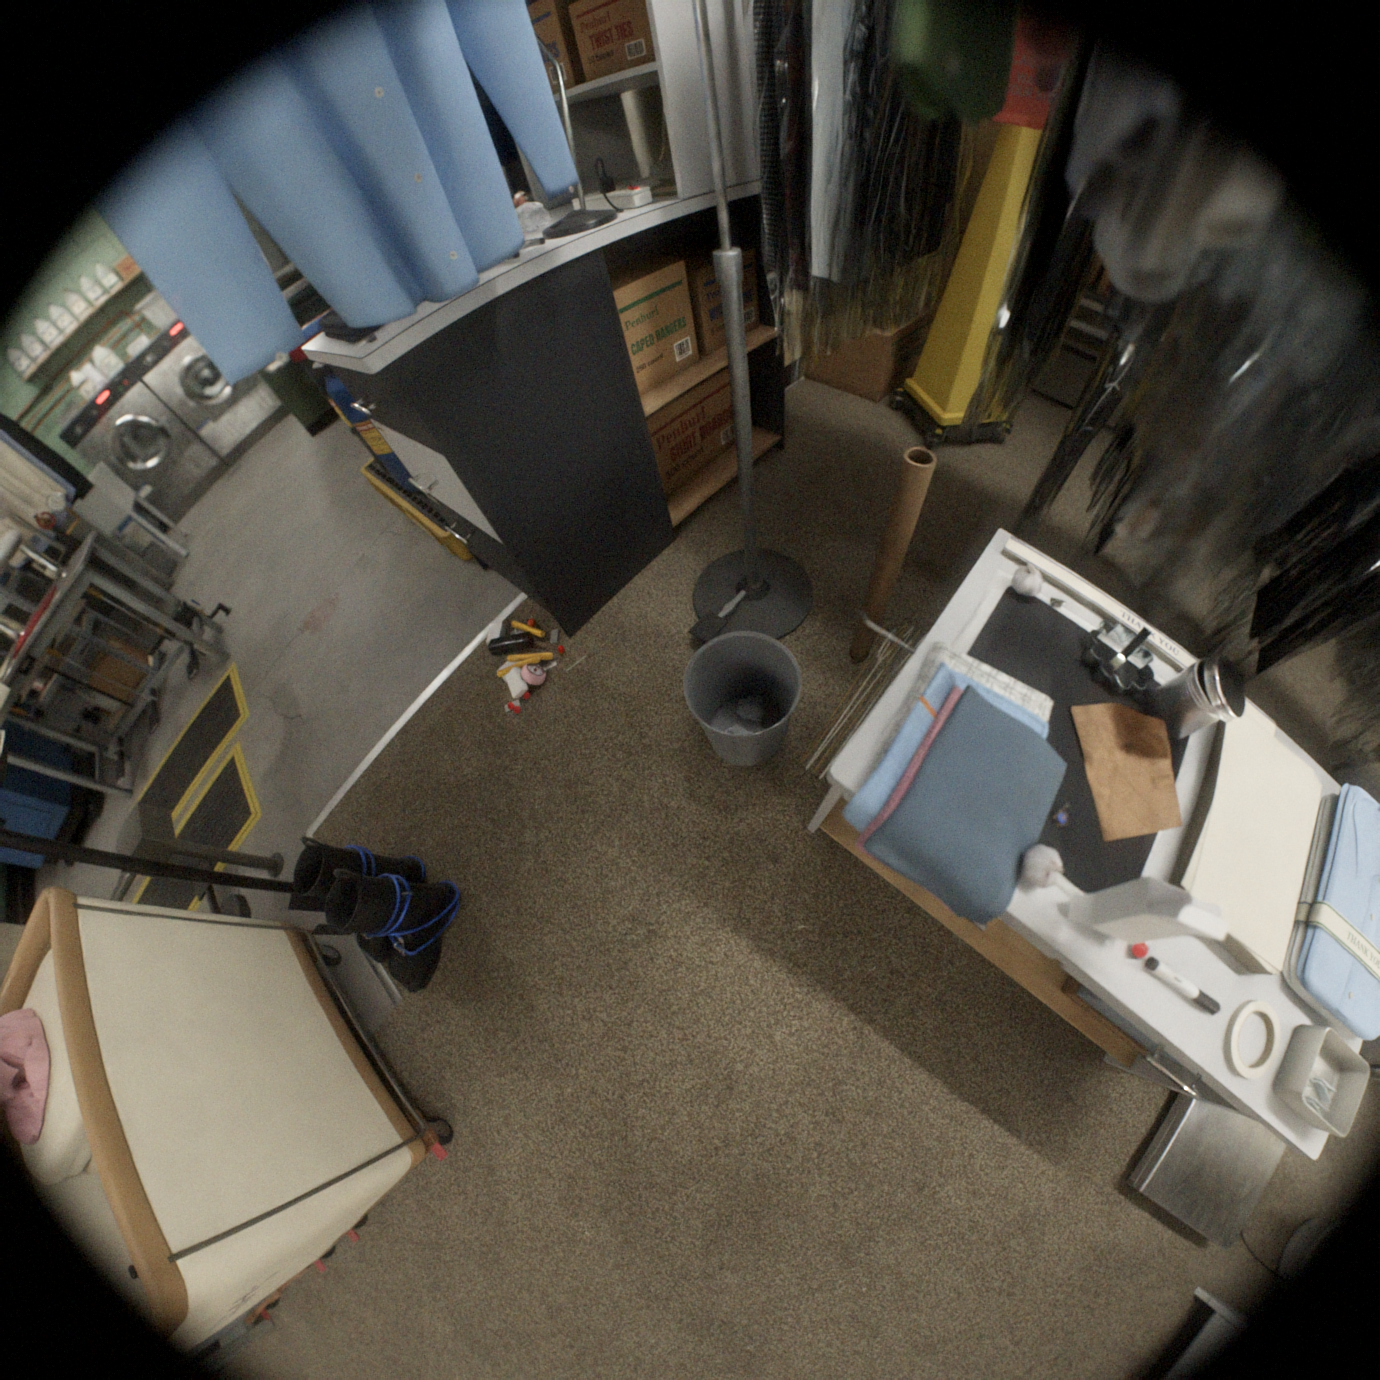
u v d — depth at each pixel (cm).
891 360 145.8
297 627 161.1
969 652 57.6
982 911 46.5
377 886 80.6
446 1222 74.8
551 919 102.7
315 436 249.7
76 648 124.9
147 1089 35.3
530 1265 69.8
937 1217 65.4
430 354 56.7
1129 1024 57.2
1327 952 29.7
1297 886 34.3
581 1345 60.2
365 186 28.2
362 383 69.2
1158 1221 52.2
